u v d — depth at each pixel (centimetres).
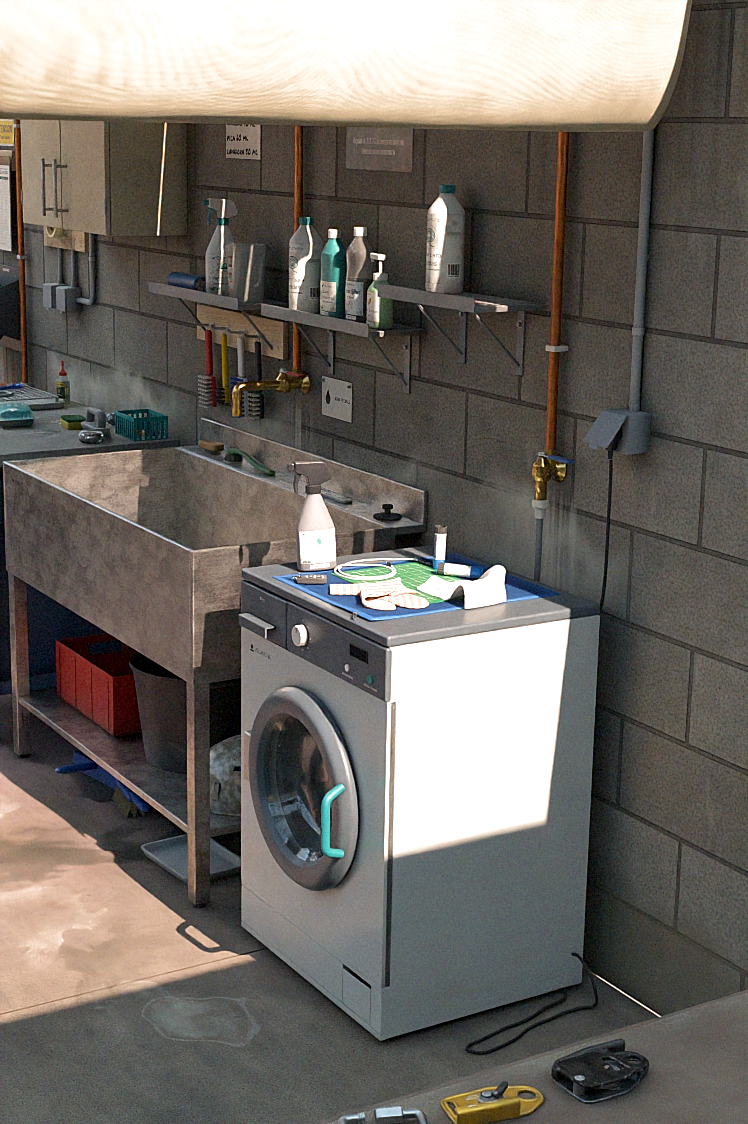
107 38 259.2
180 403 535.7
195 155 509.2
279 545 405.3
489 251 391.7
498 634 347.8
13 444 518.8
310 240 439.5
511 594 365.9
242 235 490.0
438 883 353.3
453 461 412.9
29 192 552.5
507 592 367.3
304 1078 342.8
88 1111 330.0
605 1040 214.0
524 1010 370.7
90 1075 342.5
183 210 516.4
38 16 252.3
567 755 363.8
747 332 325.6
